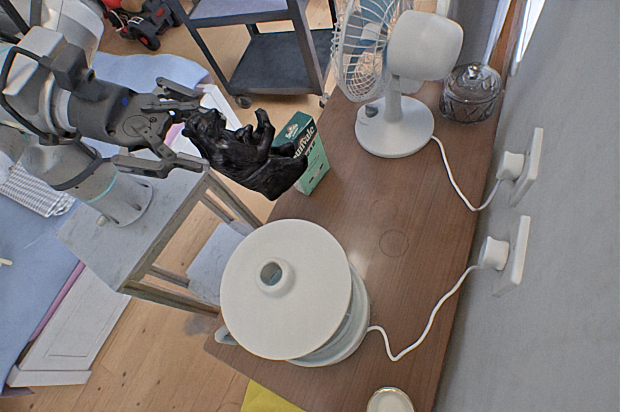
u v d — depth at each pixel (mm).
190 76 1615
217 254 1364
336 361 469
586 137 243
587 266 188
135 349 1508
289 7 1373
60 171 661
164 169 359
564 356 184
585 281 186
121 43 3114
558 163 293
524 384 228
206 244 1403
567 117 301
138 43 3019
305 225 397
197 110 365
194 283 1436
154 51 2860
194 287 1426
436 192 630
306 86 1825
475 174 628
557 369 188
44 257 1215
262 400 841
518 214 389
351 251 615
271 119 2040
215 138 370
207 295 1391
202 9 1616
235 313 360
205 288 1410
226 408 1285
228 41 2624
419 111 709
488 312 399
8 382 1185
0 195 1472
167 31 2986
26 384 1228
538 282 261
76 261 1288
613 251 165
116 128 362
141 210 850
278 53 2047
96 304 1444
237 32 2658
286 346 331
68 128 371
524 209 368
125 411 1376
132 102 380
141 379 1429
